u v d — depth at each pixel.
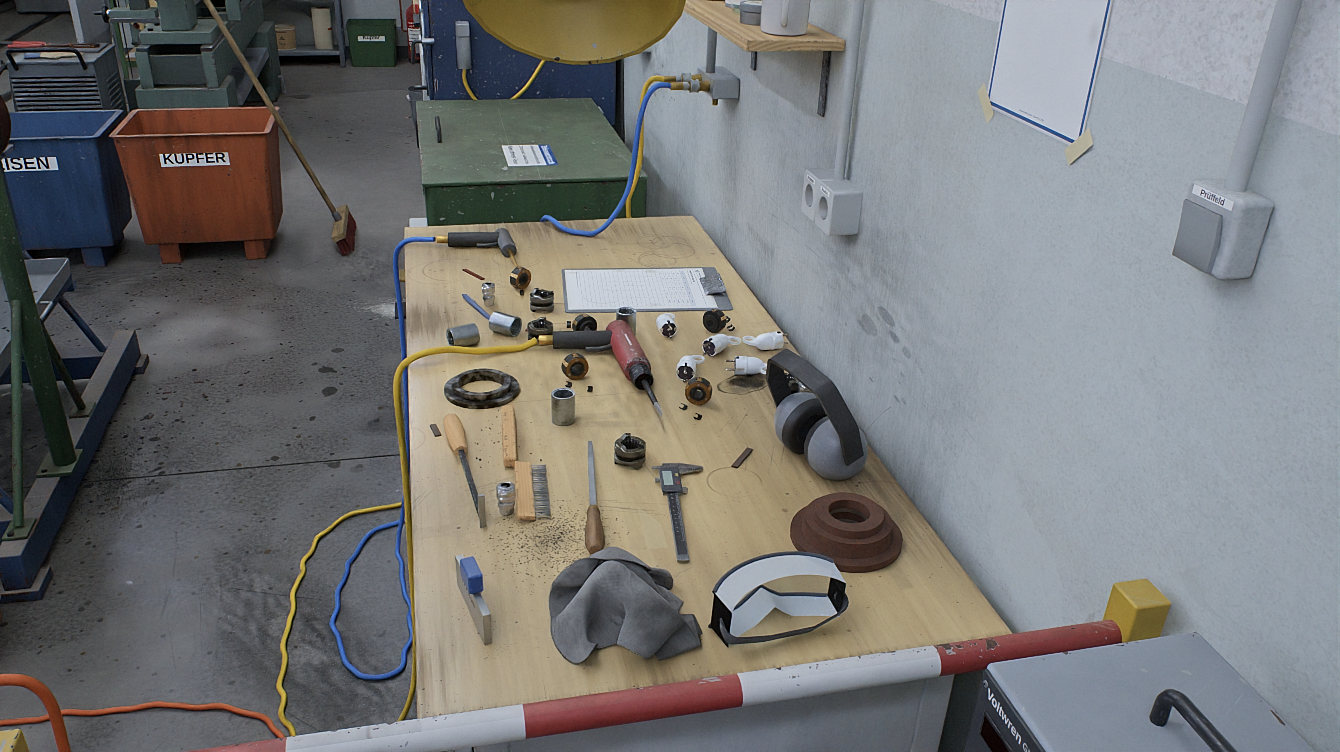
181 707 2.201
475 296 2.086
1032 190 1.212
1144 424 1.049
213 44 5.291
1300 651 0.875
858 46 1.626
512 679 1.150
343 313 4.019
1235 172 0.875
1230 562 0.947
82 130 4.430
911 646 1.222
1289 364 0.864
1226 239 0.875
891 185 1.575
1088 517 1.153
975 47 1.310
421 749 0.867
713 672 1.172
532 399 1.718
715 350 1.871
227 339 3.781
